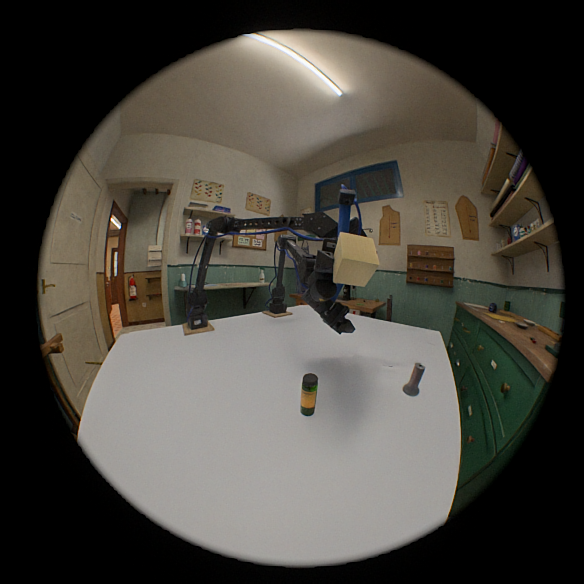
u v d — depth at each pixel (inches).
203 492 2.65
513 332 6.71
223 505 2.28
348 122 37.82
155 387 9.65
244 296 78.85
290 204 92.88
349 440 7.87
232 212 66.84
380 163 53.58
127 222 59.65
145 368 11.62
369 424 9.11
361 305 51.24
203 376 13.92
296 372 17.06
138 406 6.38
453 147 22.86
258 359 19.37
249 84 16.48
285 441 7.97
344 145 54.69
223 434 7.63
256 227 18.63
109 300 83.06
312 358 20.47
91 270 20.19
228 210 59.50
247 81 14.73
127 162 18.89
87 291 18.22
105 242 34.01
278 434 8.56
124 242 61.81
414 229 50.10
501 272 23.44
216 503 2.25
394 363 18.05
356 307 50.23
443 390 10.48
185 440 5.89
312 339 27.08
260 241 81.49
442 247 42.33
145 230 74.74
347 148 56.70
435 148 30.19
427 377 13.55
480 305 30.86
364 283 10.15
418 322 52.91
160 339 19.74
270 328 31.74
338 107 29.83
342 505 2.93
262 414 10.41
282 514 2.48
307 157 68.66
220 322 32.94
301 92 23.25
